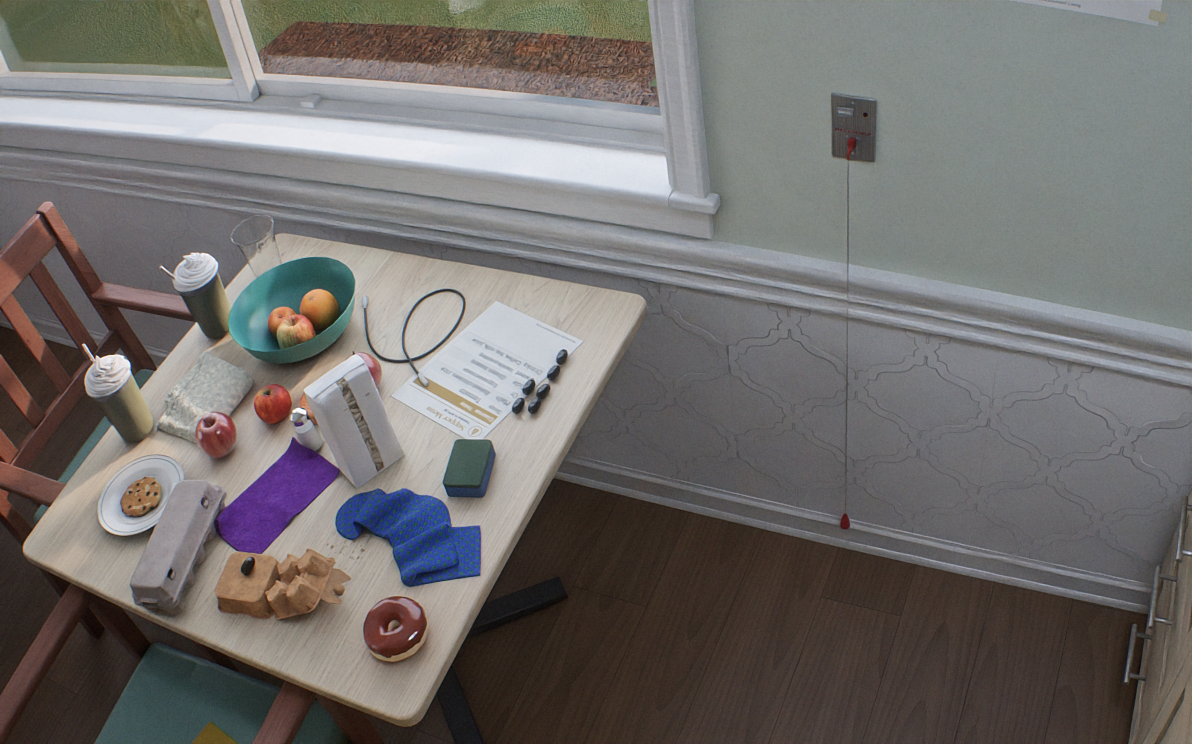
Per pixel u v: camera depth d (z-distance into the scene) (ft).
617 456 8.353
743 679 7.511
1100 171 5.347
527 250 6.989
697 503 8.442
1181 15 4.596
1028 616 7.780
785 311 6.722
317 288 6.558
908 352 6.658
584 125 6.700
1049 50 4.952
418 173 6.723
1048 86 5.095
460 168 6.516
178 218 7.937
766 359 7.080
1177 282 5.678
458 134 6.774
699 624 7.822
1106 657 7.516
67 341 10.083
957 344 6.489
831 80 5.450
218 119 7.185
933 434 7.115
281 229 7.628
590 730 7.253
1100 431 6.637
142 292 7.144
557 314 6.463
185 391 5.988
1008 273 6.004
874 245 6.154
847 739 7.177
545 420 5.891
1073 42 4.881
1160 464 6.678
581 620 7.858
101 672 7.471
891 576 8.059
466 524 5.425
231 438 5.683
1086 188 5.447
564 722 7.295
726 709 7.354
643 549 8.279
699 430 7.816
